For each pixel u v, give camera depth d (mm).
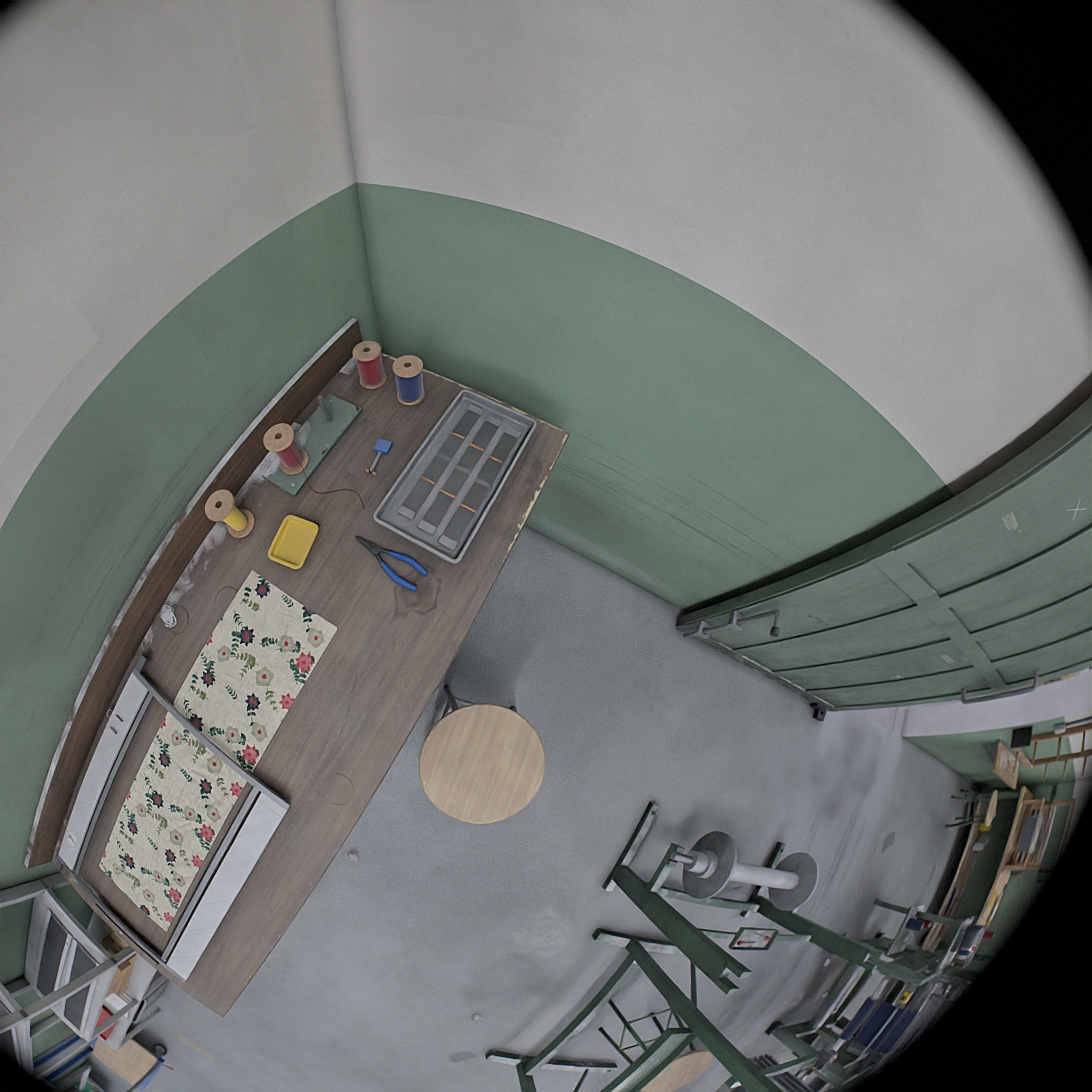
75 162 189
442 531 823
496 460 882
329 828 599
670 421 836
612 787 1337
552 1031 815
